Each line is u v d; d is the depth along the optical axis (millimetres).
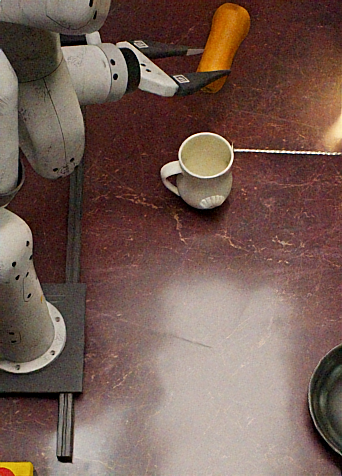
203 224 1253
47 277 1217
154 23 1401
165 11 1411
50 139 969
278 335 1185
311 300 1206
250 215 1260
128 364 1166
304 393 1152
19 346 1072
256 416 1138
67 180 1281
